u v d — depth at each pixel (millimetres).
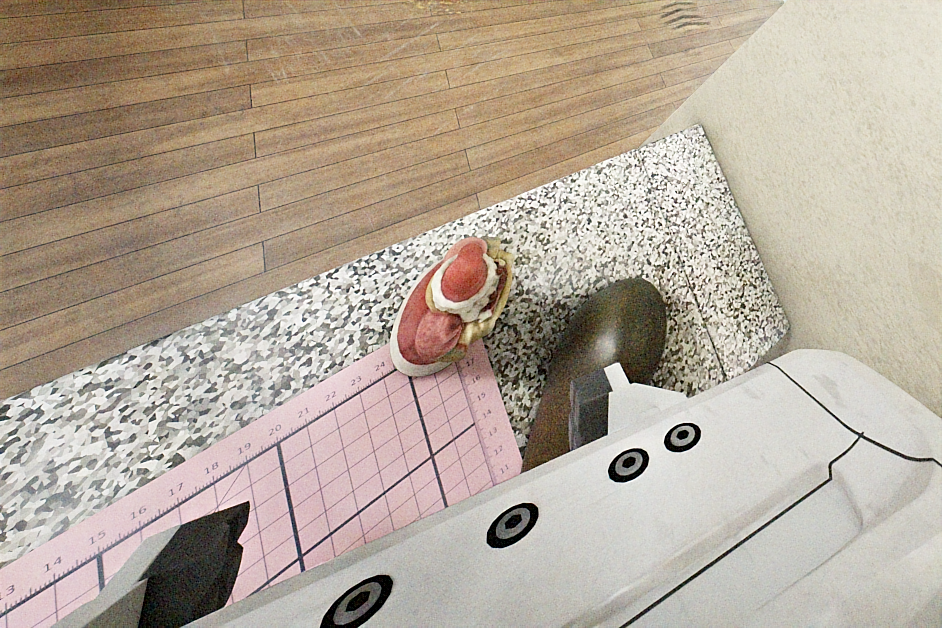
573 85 1303
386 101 1044
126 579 83
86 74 824
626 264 339
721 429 99
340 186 923
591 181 358
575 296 312
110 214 754
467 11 1258
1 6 815
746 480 86
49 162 750
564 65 1322
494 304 211
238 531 96
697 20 1701
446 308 186
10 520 176
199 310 749
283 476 211
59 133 772
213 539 90
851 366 115
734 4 1859
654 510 81
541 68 1281
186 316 739
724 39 1721
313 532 208
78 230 729
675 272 354
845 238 322
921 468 80
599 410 126
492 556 74
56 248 709
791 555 74
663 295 341
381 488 224
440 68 1142
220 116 886
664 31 1588
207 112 880
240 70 939
